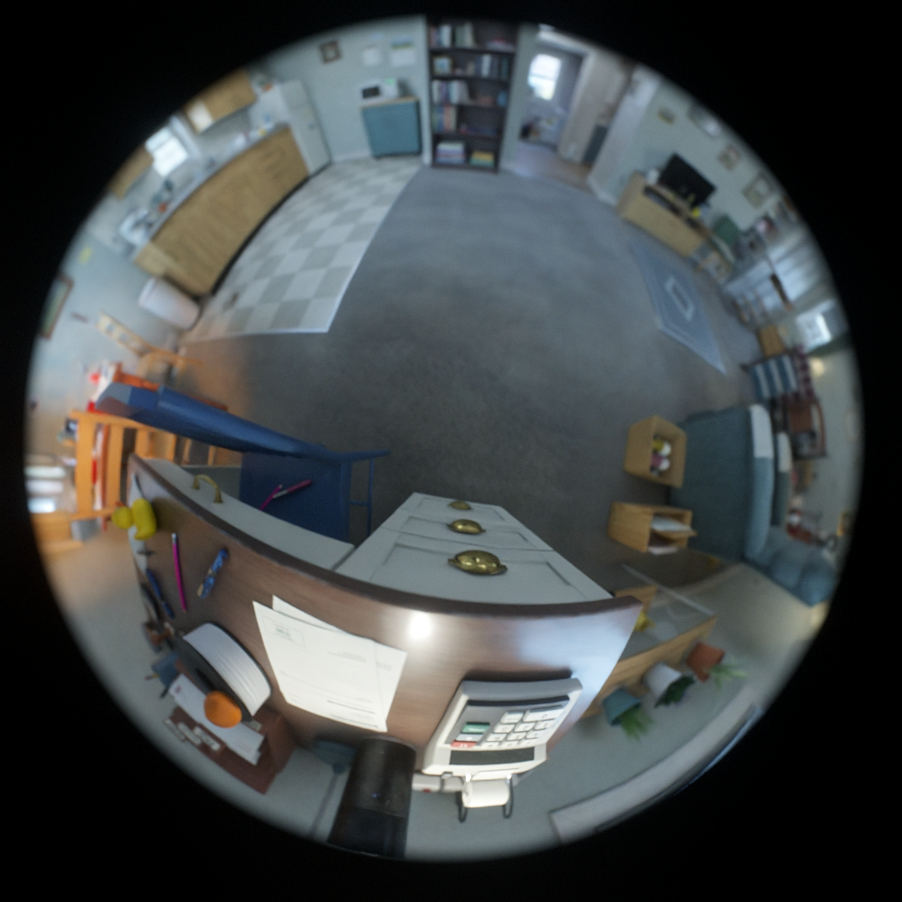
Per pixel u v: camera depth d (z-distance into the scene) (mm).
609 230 1161
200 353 1035
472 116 703
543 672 153
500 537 455
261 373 993
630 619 157
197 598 158
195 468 387
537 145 1528
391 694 149
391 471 925
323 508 464
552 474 917
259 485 470
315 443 941
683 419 944
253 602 161
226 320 1061
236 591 164
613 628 157
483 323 1008
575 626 160
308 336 1013
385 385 971
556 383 968
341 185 1270
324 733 129
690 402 958
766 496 262
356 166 1352
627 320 1024
